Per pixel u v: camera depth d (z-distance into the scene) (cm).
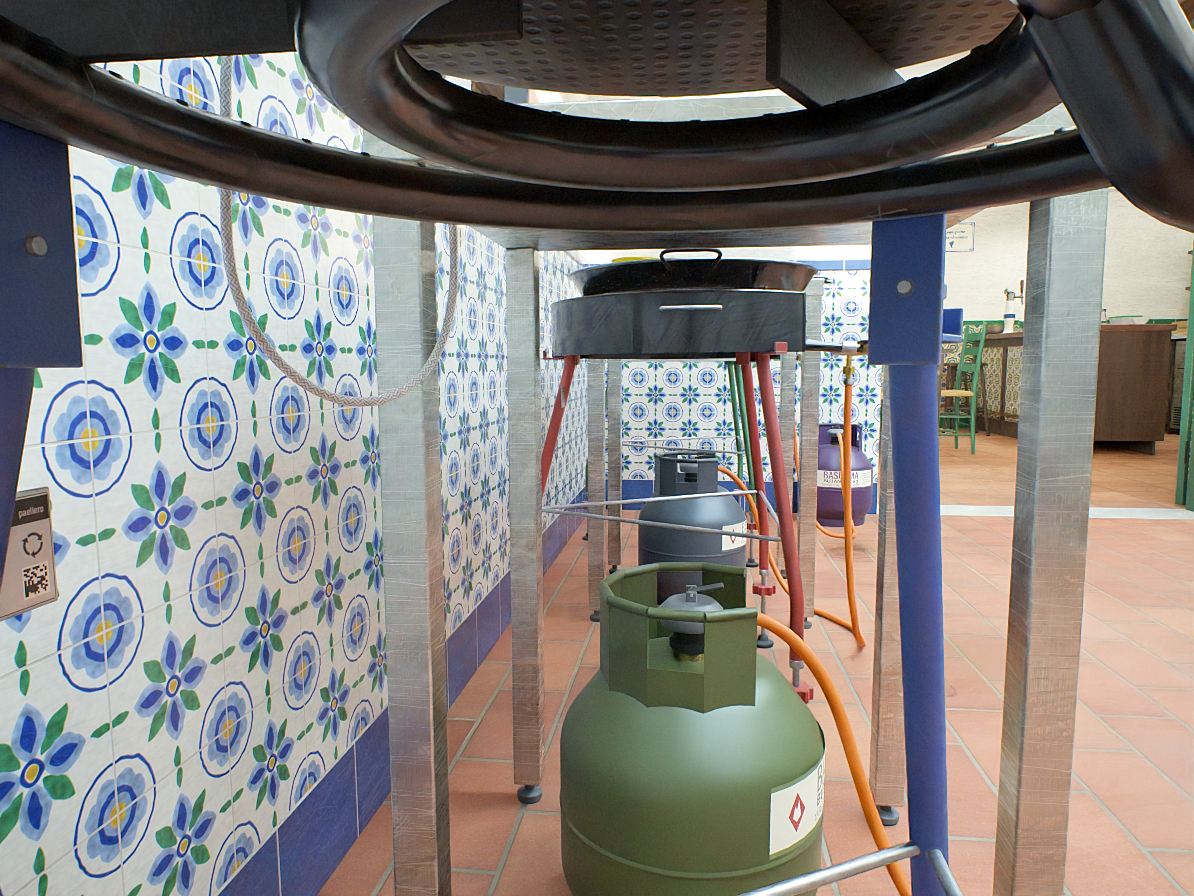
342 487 101.4
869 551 270.1
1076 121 15.2
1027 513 60.0
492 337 176.5
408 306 62.7
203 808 72.8
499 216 35.0
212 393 73.7
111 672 61.0
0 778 51.1
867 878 97.8
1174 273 757.2
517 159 25.5
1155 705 147.0
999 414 702.2
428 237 64.0
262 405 82.3
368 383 109.3
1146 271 759.9
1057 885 61.5
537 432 109.7
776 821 76.5
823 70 25.8
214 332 73.9
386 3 13.7
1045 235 57.3
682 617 77.5
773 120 26.5
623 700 81.7
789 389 229.2
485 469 171.5
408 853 67.7
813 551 188.3
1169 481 428.6
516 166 25.8
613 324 125.9
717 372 338.9
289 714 88.4
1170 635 185.0
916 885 46.4
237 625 78.1
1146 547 274.2
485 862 101.3
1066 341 57.3
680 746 76.8
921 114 22.6
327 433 97.1
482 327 168.0
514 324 107.4
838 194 34.1
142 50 21.2
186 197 69.6
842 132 24.9
